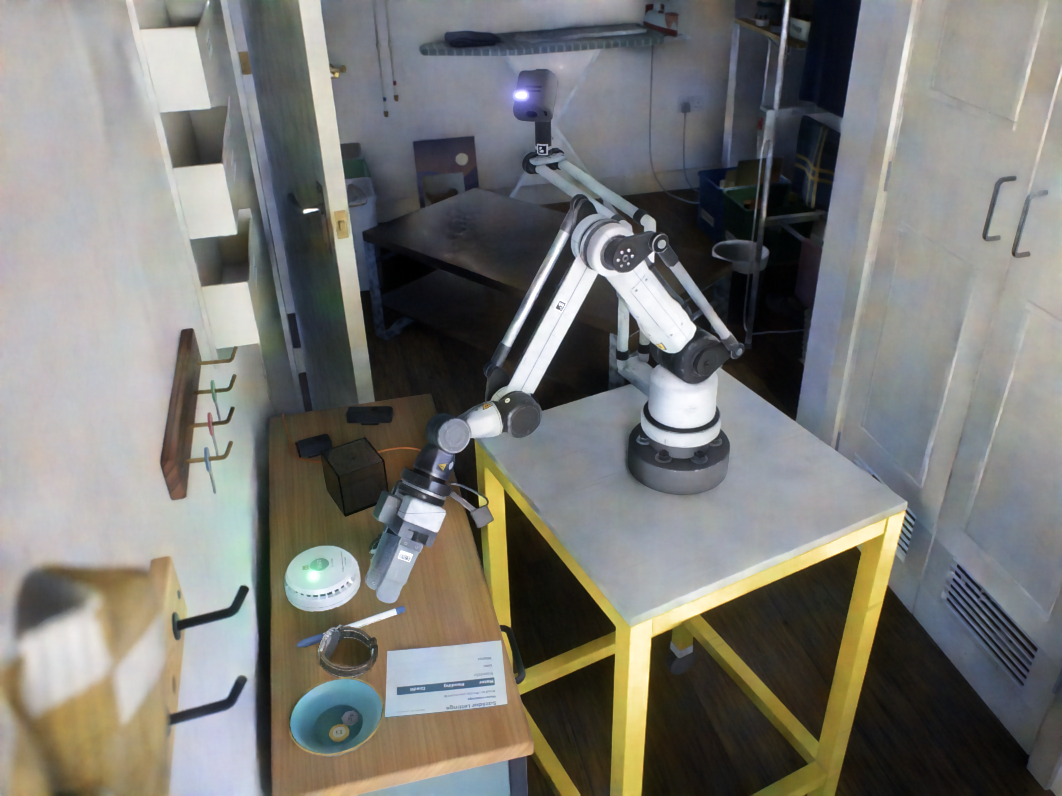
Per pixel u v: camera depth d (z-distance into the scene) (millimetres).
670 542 1306
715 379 1363
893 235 2128
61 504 531
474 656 1179
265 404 1875
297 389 2954
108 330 700
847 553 2497
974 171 1834
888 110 2052
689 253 3131
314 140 1872
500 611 1747
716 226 4259
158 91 1036
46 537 499
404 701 1121
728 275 3094
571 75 4505
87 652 202
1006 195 1758
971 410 1952
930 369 2067
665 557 1280
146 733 279
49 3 674
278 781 1032
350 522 1411
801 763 1950
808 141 2931
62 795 206
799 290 3121
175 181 1091
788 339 3516
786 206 3935
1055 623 1803
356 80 4270
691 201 4791
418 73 4322
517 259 3121
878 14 2058
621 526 1338
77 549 548
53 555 505
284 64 1986
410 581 1299
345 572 1267
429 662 1172
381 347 3534
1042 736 1866
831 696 1618
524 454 1495
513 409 1199
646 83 4619
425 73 4330
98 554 588
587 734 2023
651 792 1900
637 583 1238
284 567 1329
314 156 1916
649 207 4731
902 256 2107
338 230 1930
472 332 3276
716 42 4598
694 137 4834
